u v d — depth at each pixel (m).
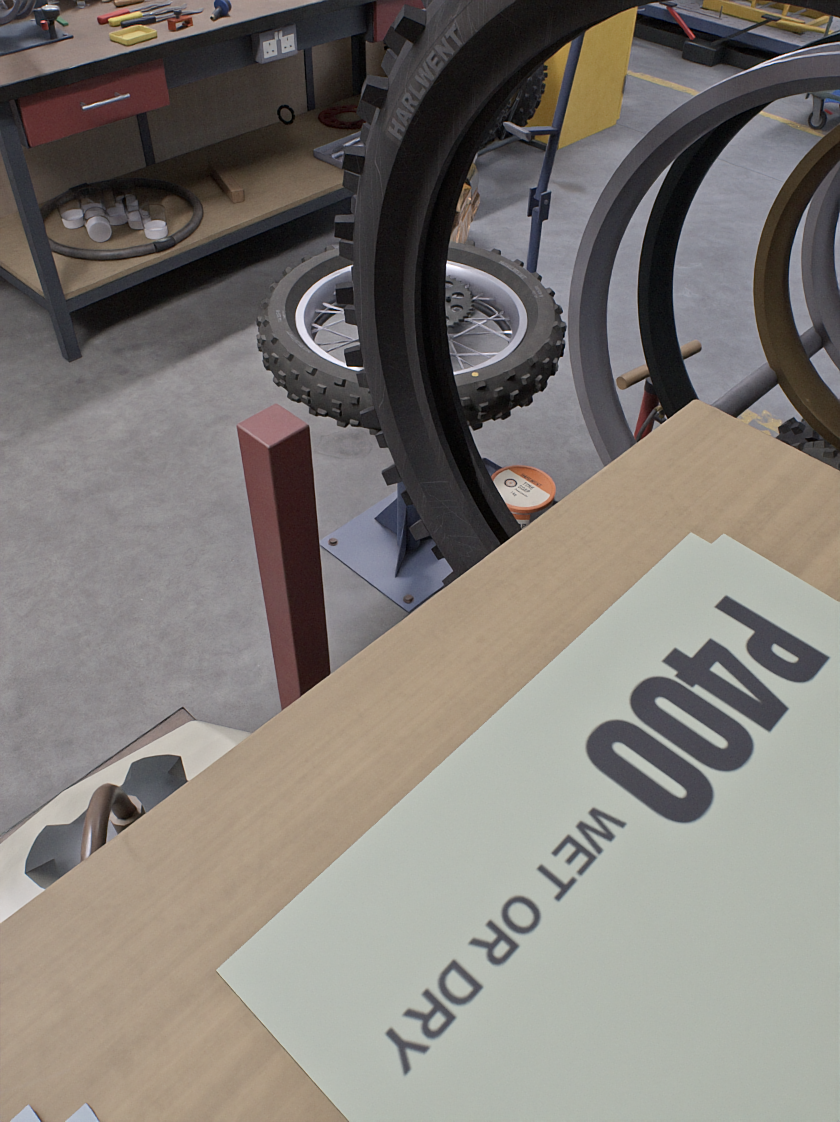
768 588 0.203
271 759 0.172
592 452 2.675
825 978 0.145
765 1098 0.133
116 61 2.500
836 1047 0.138
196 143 3.612
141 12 2.756
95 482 2.548
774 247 1.146
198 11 2.751
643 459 0.235
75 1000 0.142
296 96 3.834
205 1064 0.136
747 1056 0.137
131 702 2.043
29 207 2.581
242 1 2.846
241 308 3.186
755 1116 0.131
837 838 0.162
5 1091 0.133
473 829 0.162
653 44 5.249
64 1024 0.139
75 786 0.400
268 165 3.486
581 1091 0.133
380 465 2.618
